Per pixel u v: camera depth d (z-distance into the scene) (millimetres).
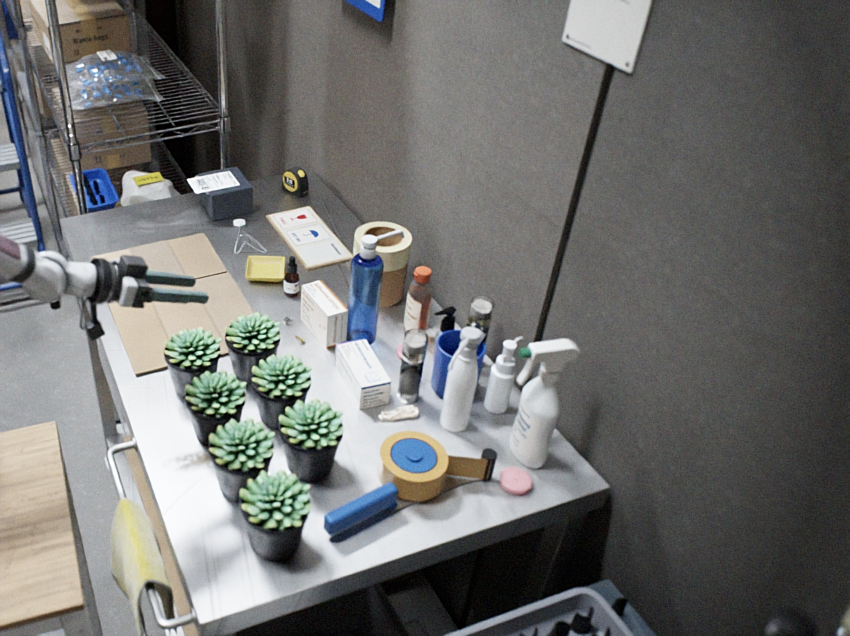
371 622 1838
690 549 1162
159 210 2043
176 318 1670
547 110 1246
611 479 1295
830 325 885
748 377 1002
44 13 2562
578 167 1209
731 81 935
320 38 1973
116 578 1368
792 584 1008
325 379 1513
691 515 1146
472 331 1289
